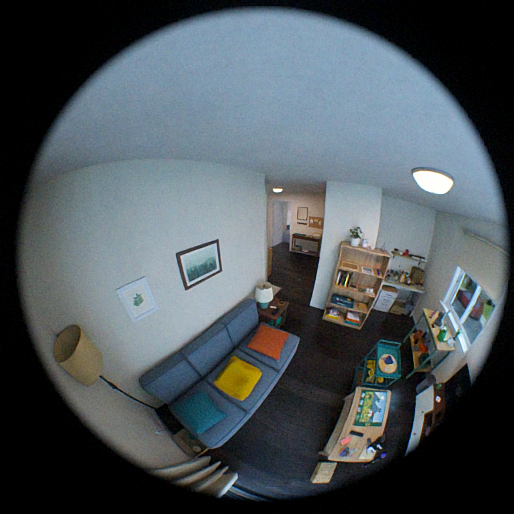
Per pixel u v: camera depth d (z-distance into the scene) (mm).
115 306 580
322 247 2338
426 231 1690
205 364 1142
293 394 1160
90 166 274
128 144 337
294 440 543
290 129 512
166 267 940
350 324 2093
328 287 2484
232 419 650
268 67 135
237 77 170
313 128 469
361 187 1664
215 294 1459
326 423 682
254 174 1588
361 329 2002
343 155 745
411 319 1784
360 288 1968
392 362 767
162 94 154
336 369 1404
